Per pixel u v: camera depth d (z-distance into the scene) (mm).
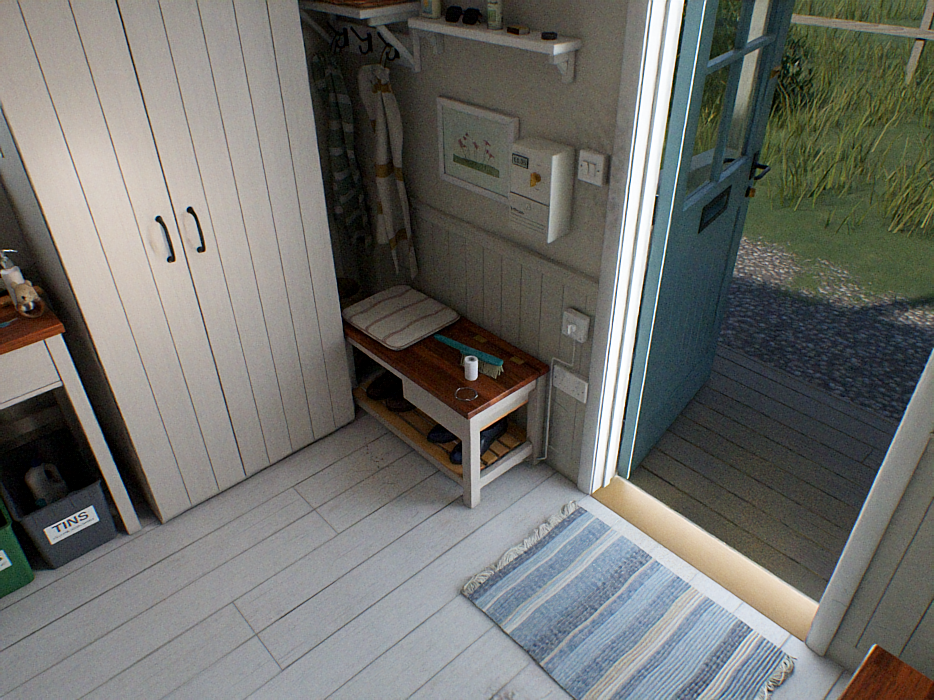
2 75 1585
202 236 2028
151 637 2081
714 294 2713
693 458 2683
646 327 2211
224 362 2315
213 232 2096
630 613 2116
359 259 3141
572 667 1977
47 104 1669
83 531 2295
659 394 2570
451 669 1983
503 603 2152
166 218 1981
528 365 2427
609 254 1997
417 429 2848
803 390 3024
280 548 2351
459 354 2482
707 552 2305
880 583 1773
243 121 2016
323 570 2274
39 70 1629
